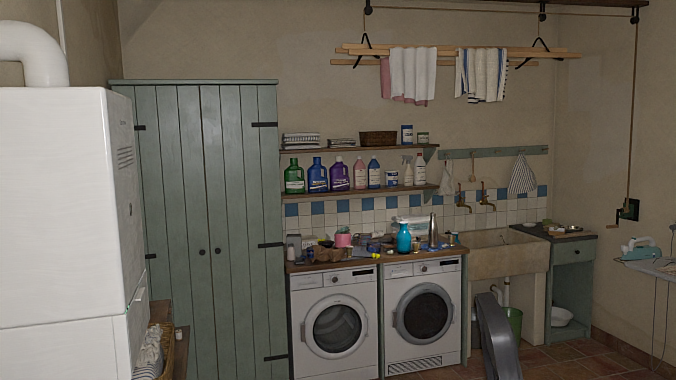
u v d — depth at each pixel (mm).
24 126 1039
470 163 3934
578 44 3791
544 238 3673
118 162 1178
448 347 3415
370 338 3235
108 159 1095
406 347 3321
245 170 2846
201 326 2889
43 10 1626
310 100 3506
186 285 2834
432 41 3711
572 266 3937
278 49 3397
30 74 1165
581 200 3864
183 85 2693
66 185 1076
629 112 3373
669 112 3081
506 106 3961
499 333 1262
